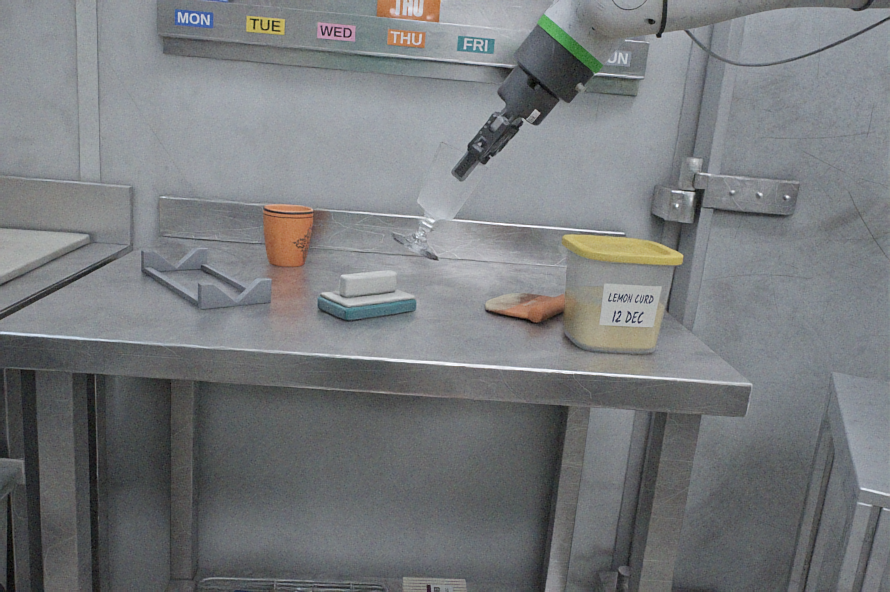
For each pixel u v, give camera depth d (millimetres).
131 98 1285
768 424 1368
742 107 1233
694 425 871
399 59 1282
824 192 1271
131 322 845
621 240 955
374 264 1249
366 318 940
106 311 877
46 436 845
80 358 789
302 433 1439
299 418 1432
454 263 1313
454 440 1454
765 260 1295
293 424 1434
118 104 1286
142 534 1477
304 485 1465
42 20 1250
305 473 1459
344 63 1280
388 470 1464
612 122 1323
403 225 1330
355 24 1237
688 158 1249
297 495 1469
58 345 785
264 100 1293
